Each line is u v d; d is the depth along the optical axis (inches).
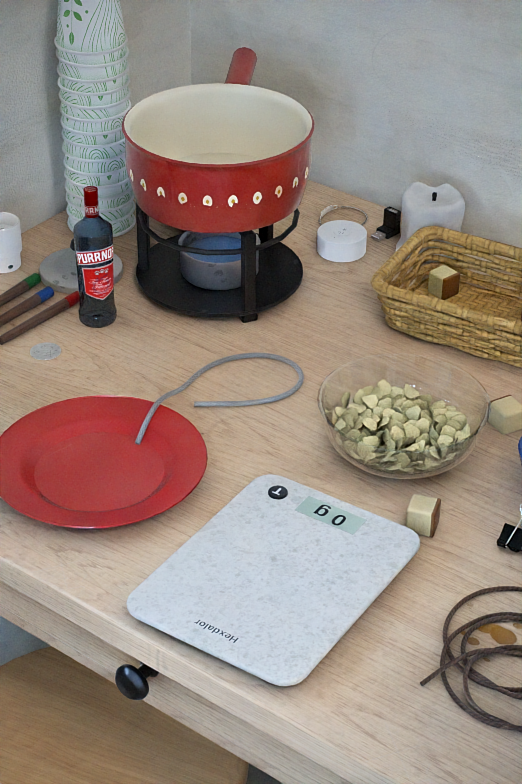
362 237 69.88
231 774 61.01
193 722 53.69
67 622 55.63
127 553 53.69
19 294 67.26
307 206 74.28
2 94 68.88
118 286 68.16
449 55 69.15
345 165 75.73
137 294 67.62
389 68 71.48
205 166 61.03
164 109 66.81
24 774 60.94
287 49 74.66
